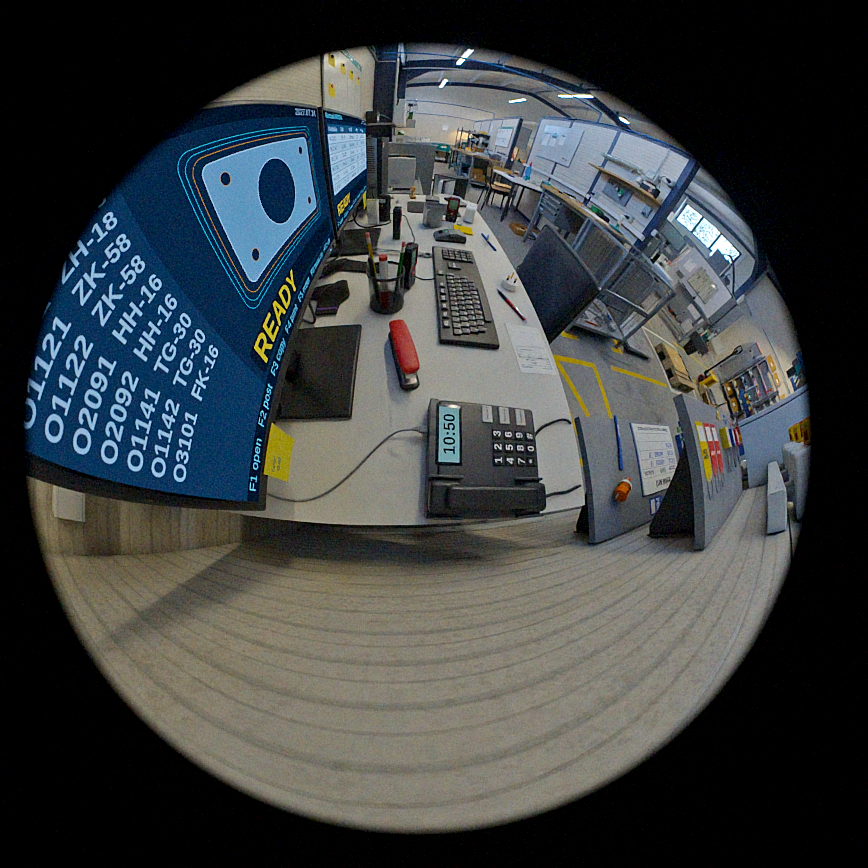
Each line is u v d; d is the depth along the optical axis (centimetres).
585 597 17.5
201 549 30.7
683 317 223.3
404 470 36.4
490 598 23.6
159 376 7.3
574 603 17.1
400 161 67.3
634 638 7.4
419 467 36.7
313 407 37.1
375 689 8.7
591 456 42.2
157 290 5.3
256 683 6.4
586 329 159.4
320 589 26.5
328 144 15.0
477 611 20.6
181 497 9.4
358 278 49.8
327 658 11.6
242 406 16.9
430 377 41.8
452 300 46.5
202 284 9.0
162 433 8.0
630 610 11.1
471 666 11.1
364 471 35.8
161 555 19.0
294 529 82.0
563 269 47.3
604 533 37.1
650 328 193.7
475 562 41.9
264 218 12.6
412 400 40.1
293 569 33.8
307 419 37.6
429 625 18.2
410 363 35.6
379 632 16.8
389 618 19.9
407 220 63.9
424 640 15.5
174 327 7.7
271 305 19.3
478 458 33.8
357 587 29.1
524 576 29.4
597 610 13.9
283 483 34.0
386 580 32.9
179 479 9.3
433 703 7.5
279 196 12.9
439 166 412.8
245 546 43.0
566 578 24.5
